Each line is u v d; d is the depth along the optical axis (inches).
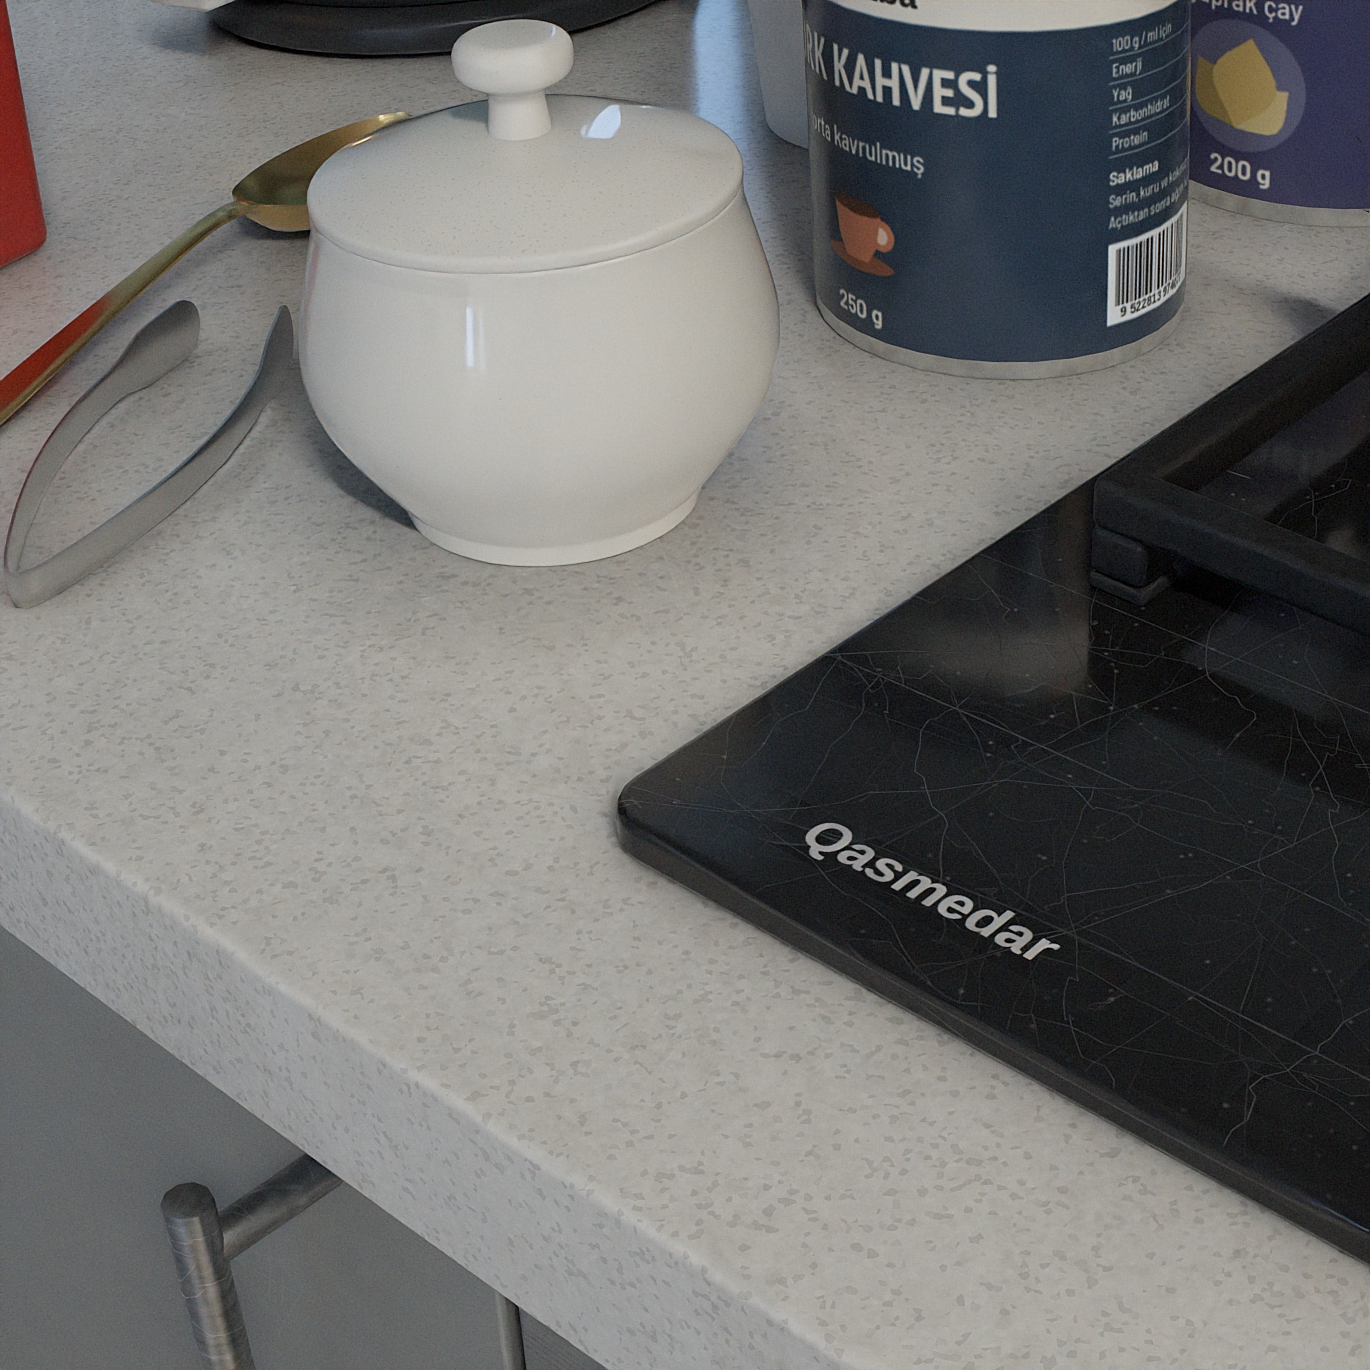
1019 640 16.67
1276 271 21.70
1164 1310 12.24
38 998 21.61
